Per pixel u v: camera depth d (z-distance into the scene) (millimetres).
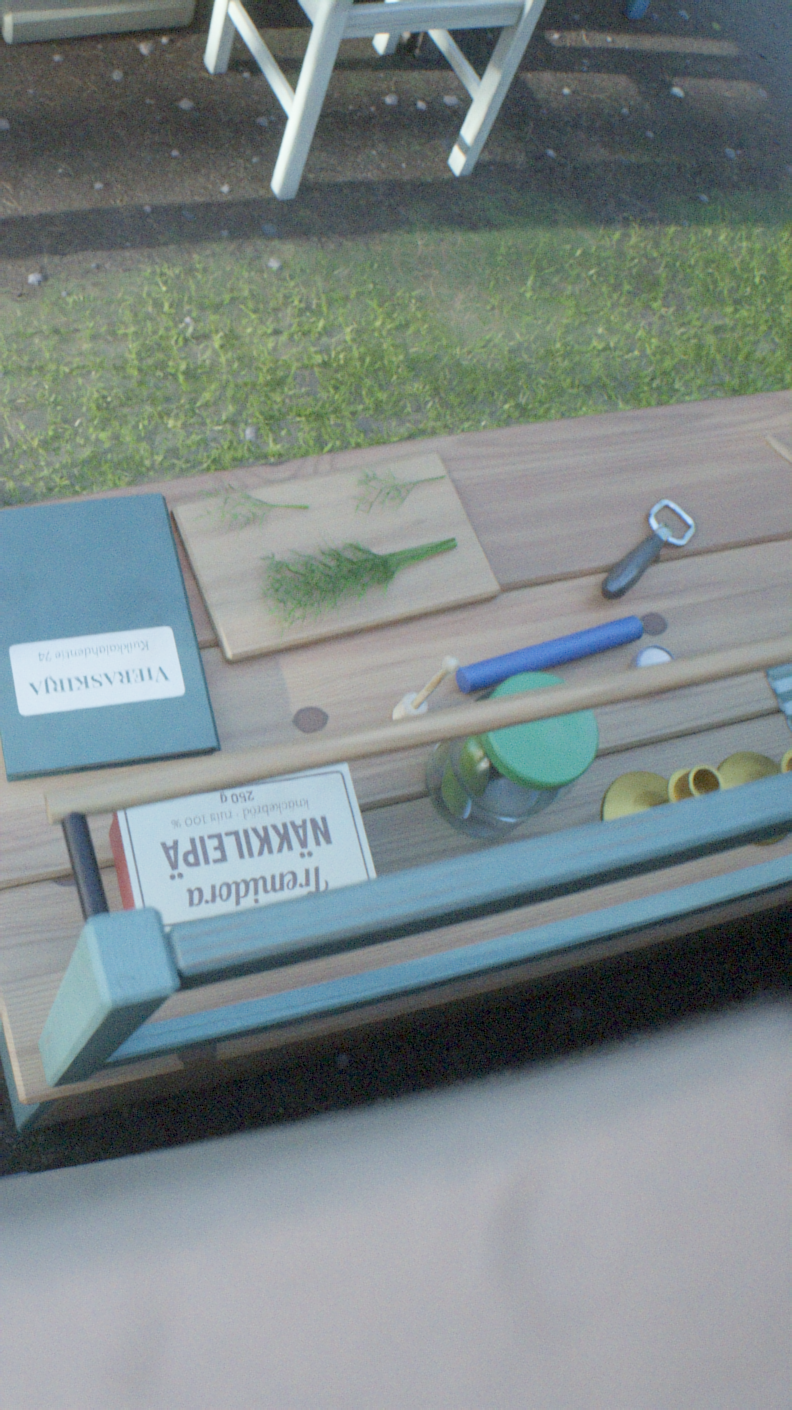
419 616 967
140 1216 71
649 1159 70
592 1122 71
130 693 924
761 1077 72
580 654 946
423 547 978
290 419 2056
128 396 2065
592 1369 66
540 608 977
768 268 2228
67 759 905
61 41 2385
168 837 826
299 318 2134
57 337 2106
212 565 969
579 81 2400
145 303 2126
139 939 467
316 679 951
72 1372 66
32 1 2323
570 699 572
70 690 924
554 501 1013
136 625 944
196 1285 68
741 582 991
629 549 999
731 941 1614
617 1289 67
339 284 2164
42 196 2225
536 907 889
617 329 2152
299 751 560
